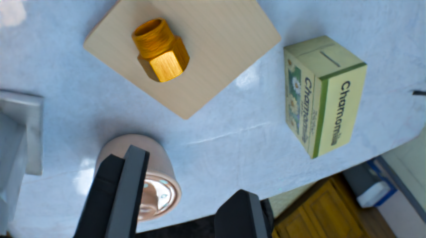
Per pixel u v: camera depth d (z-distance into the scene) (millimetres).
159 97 278
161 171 281
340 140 323
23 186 334
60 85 256
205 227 688
